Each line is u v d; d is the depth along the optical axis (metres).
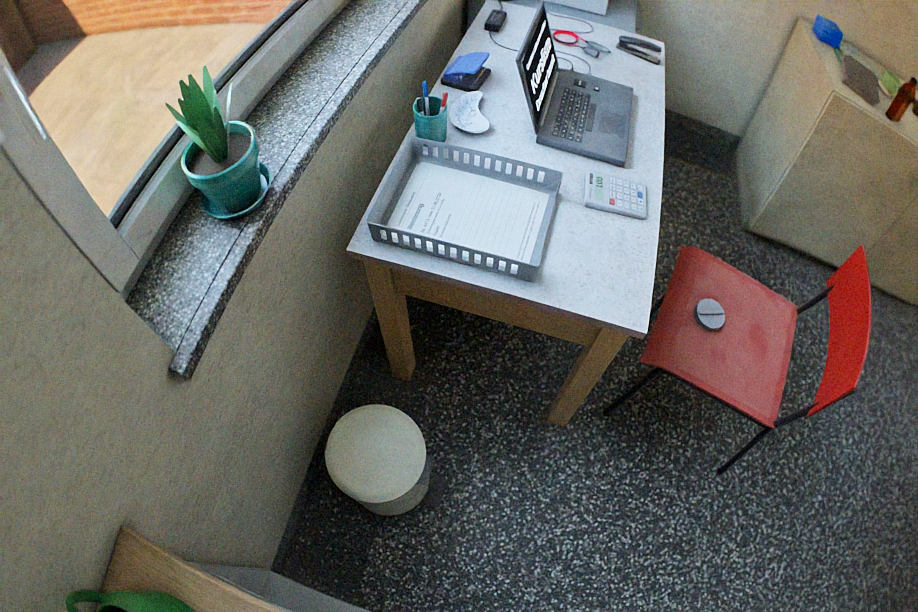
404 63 1.297
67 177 0.527
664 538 1.456
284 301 1.057
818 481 1.501
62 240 0.436
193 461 0.829
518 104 1.257
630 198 1.098
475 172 1.138
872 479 1.478
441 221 1.073
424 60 1.446
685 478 1.543
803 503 1.469
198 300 0.754
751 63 1.782
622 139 1.173
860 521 1.406
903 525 1.365
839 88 1.220
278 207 0.859
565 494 1.535
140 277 0.776
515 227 1.067
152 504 0.713
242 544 1.106
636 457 1.583
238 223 0.821
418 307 1.830
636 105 1.274
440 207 1.090
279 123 0.933
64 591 0.488
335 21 1.113
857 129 1.257
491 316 1.165
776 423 1.145
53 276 0.435
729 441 1.594
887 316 1.819
